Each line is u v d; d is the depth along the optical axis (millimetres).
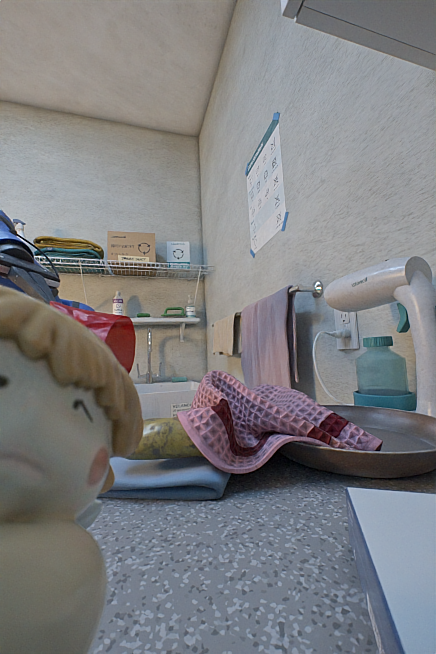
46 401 52
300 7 343
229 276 1509
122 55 1575
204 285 2060
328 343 738
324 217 747
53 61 1591
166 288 1986
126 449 75
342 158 680
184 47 1549
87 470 57
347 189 665
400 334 537
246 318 1055
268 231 1059
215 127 1731
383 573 99
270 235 1045
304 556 151
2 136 1790
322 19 353
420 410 371
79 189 1890
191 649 105
